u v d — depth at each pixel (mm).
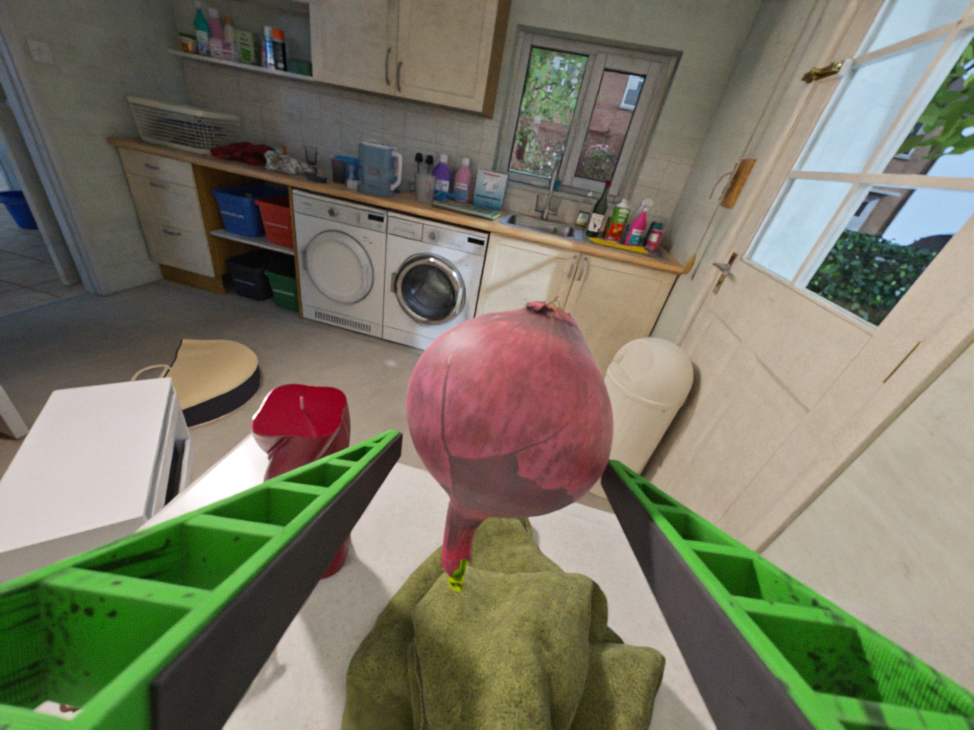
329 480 95
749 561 72
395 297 2296
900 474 625
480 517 126
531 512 106
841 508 711
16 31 1724
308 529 66
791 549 796
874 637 54
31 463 927
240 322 2363
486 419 95
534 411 94
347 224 2138
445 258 2104
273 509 79
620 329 2058
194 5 2280
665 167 2134
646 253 1902
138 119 2289
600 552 455
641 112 2124
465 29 1796
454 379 102
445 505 474
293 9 2135
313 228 2195
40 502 851
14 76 1764
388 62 1902
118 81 2144
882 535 628
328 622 343
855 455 705
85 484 905
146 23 2201
